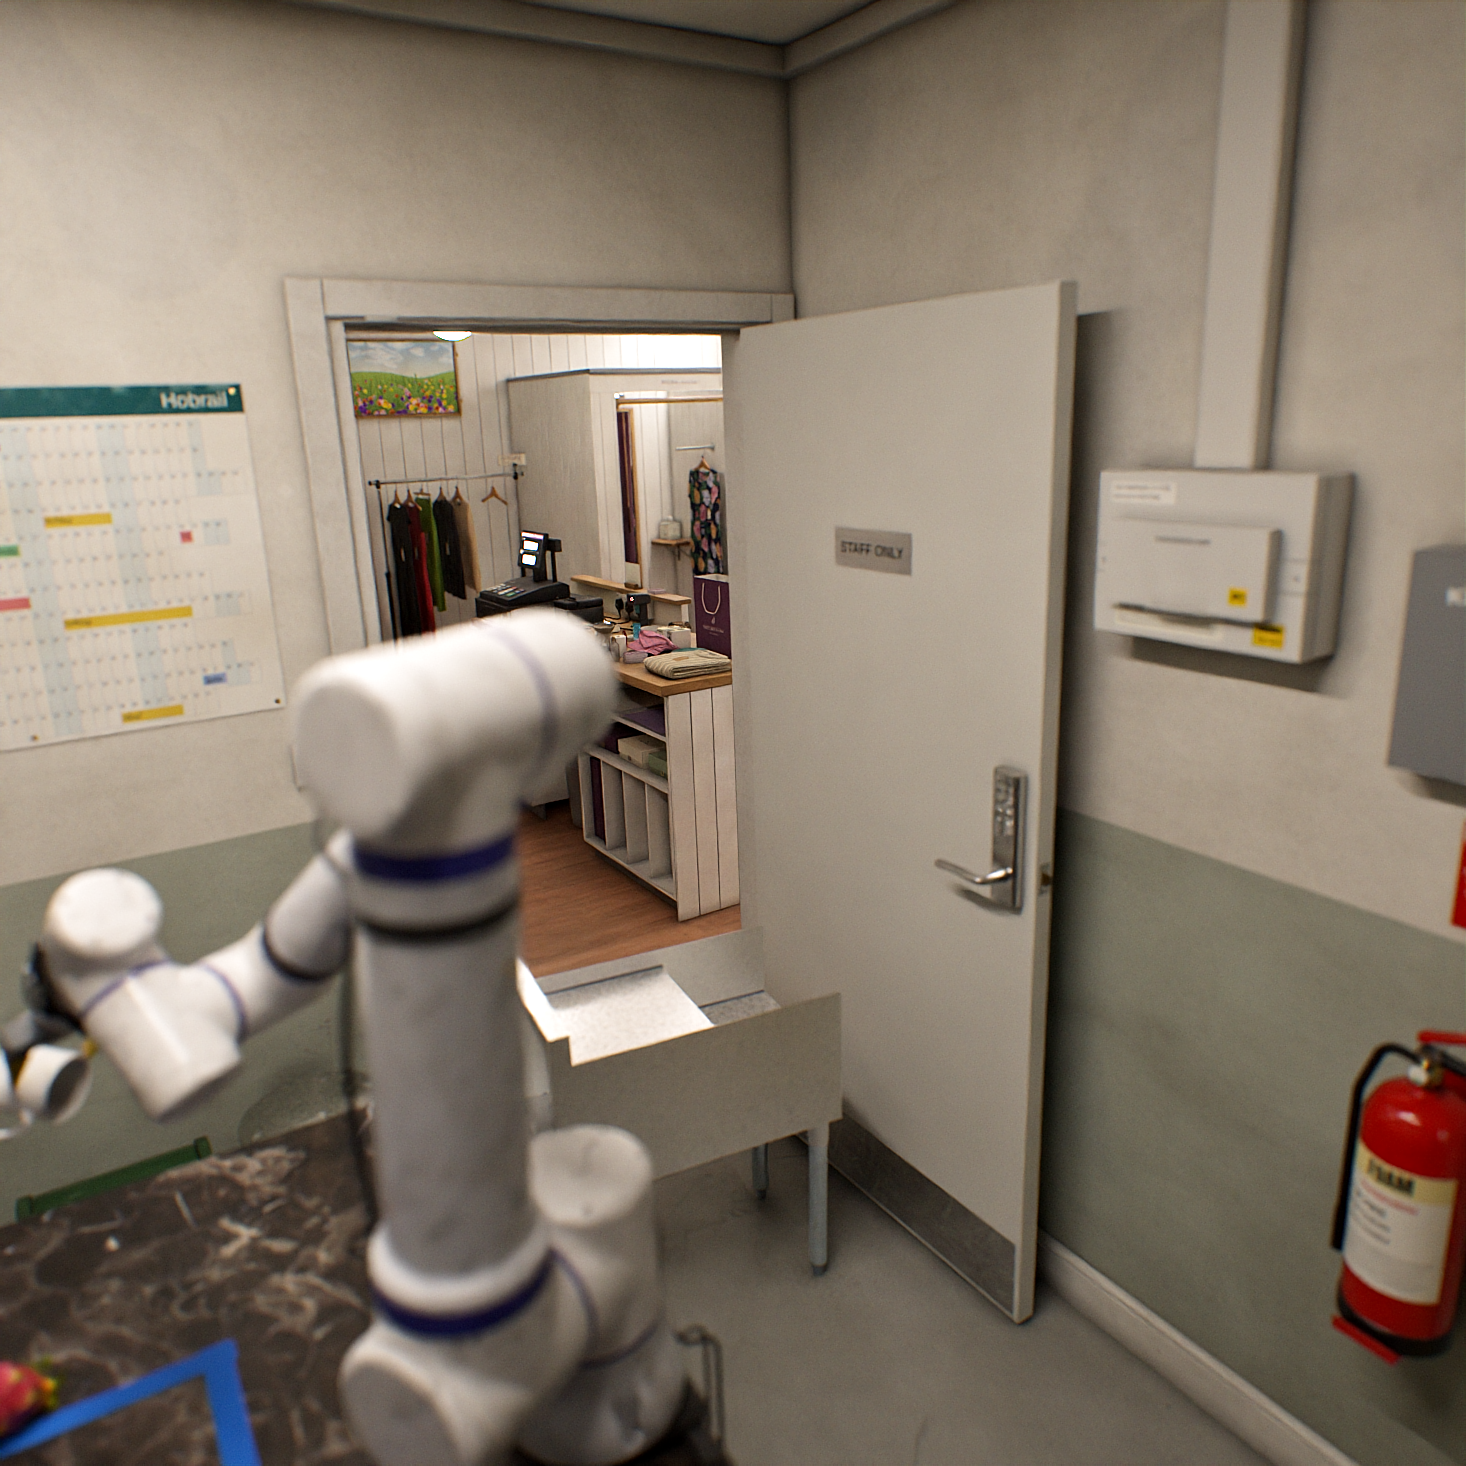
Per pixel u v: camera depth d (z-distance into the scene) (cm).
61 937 111.6
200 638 207.4
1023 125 198.5
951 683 215.9
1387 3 146.9
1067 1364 222.6
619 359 824.9
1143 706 198.1
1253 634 167.7
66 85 180.4
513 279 225.5
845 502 233.5
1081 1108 227.6
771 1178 280.0
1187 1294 212.5
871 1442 207.3
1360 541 161.6
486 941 87.7
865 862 249.0
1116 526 181.4
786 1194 274.0
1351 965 173.7
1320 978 178.5
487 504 793.4
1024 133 198.6
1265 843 182.6
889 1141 259.6
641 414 843.4
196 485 201.9
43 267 183.6
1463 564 144.1
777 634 262.7
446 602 791.4
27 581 191.0
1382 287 153.3
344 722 80.0
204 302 197.0
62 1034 128.2
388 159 208.5
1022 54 196.1
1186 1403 213.0
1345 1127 179.2
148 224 190.2
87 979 114.3
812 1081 231.1
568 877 469.5
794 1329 233.6
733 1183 278.7
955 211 215.1
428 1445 95.8
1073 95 188.9
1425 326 149.6
